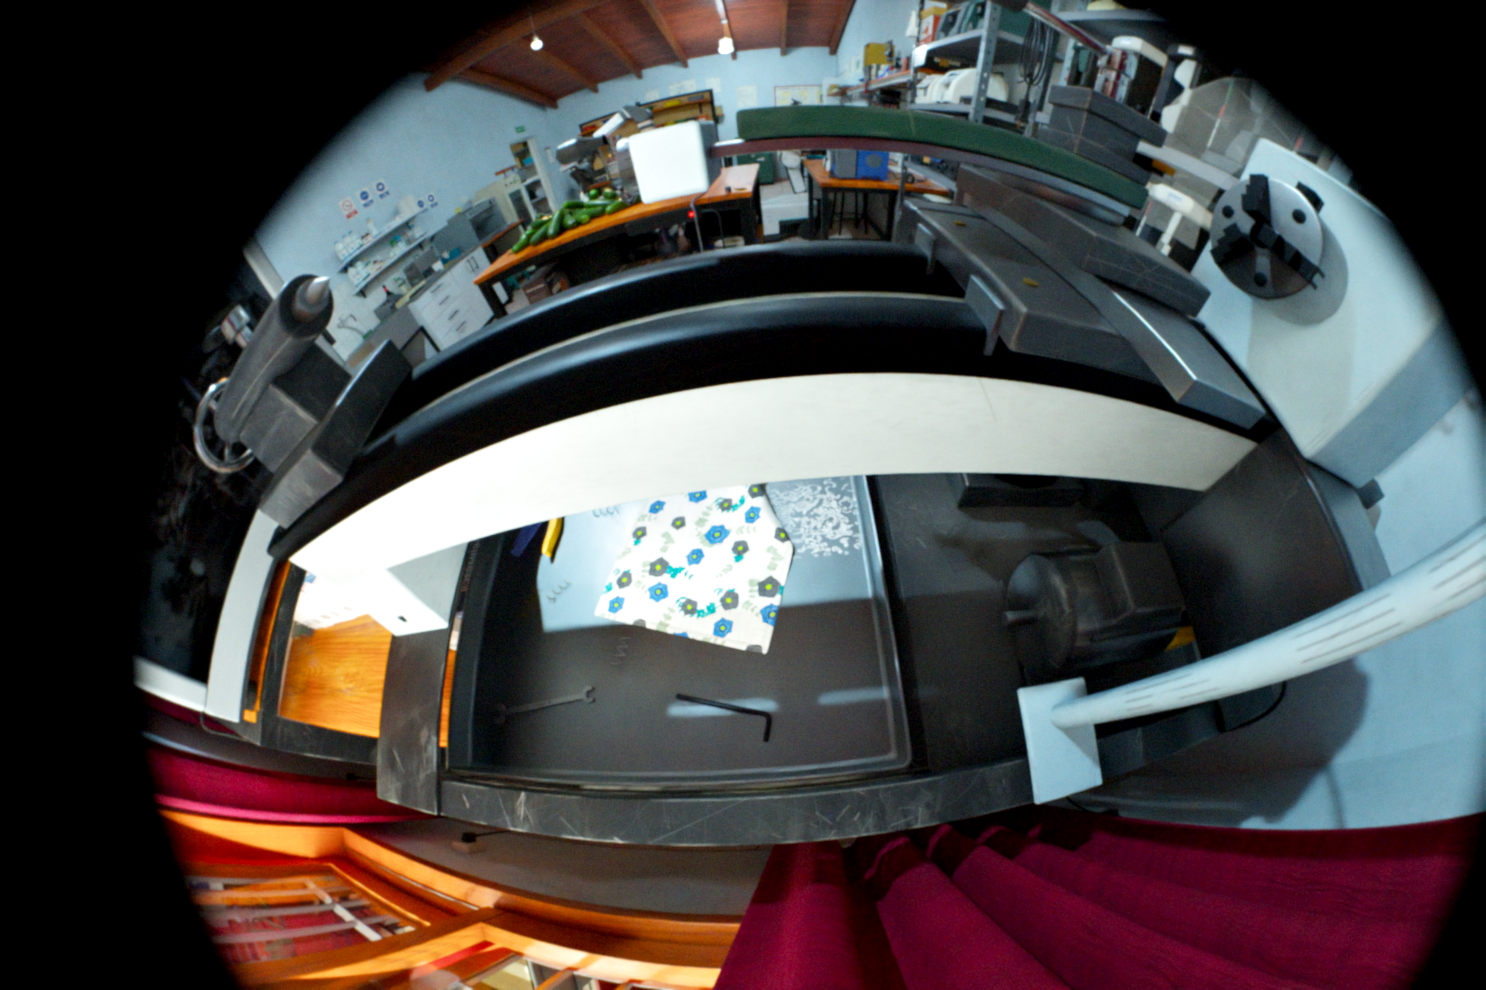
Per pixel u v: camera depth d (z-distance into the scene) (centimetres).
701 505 49.4
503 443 15.9
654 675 41.9
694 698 40.6
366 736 27.1
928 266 17.1
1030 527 49.5
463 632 39.9
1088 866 25.7
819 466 23.0
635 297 17.1
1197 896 13.7
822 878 36.1
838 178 127.3
